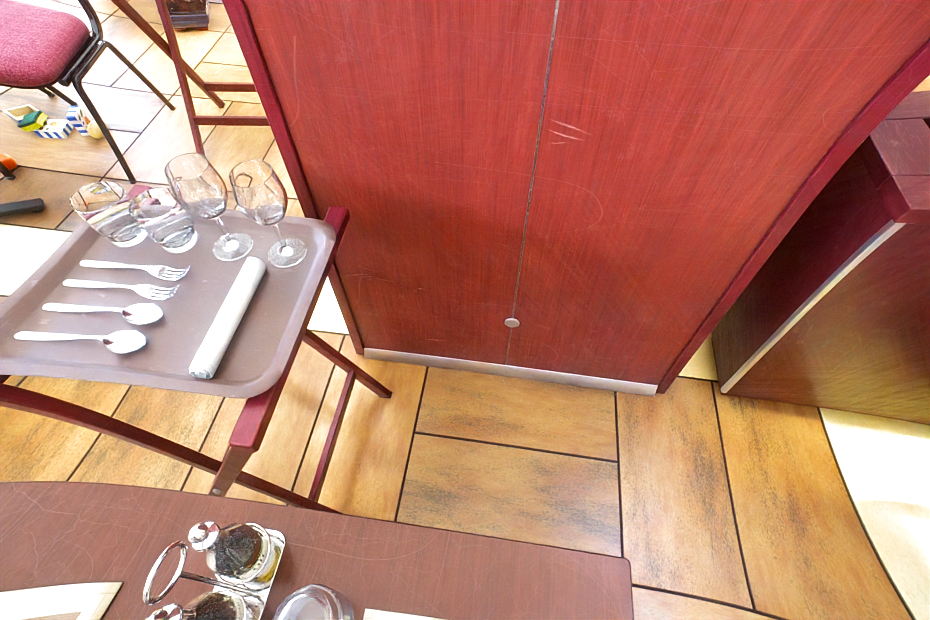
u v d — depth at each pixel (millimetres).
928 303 1089
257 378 754
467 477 1438
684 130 844
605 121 850
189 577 510
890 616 1288
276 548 654
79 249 898
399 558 650
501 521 1371
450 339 1520
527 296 1284
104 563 654
